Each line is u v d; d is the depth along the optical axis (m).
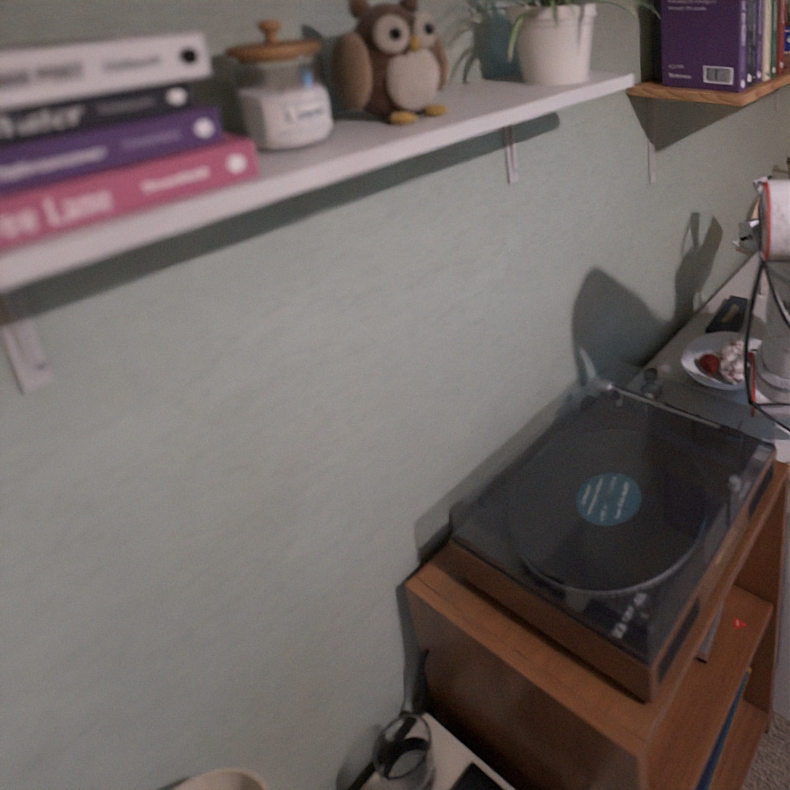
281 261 0.698
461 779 0.824
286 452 0.728
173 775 0.645
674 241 1.557
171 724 0.639
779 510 1.111
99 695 0.576
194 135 0.468
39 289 0.509
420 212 0.864
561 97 0.804
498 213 1.000
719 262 1.830
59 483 0.535
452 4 0.865
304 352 0.735
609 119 1.240
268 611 0.727
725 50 1.169
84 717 0.566
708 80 1.205
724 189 1.790
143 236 0.419
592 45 1.159
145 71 0.434
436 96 0.812
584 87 0.845
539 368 1.145
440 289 0.913
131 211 0.425
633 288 1.410
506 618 0.833
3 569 0.504
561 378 1.210
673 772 0.918
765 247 0.863
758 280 0.861
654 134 1.379
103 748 0.583
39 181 0.387
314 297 0.739
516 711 0.802
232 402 0.666
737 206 1.895
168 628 0.628
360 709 0.867
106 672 0.580
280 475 0.724
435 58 0.708
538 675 0.759
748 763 1.191
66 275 0.525
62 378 0.530
